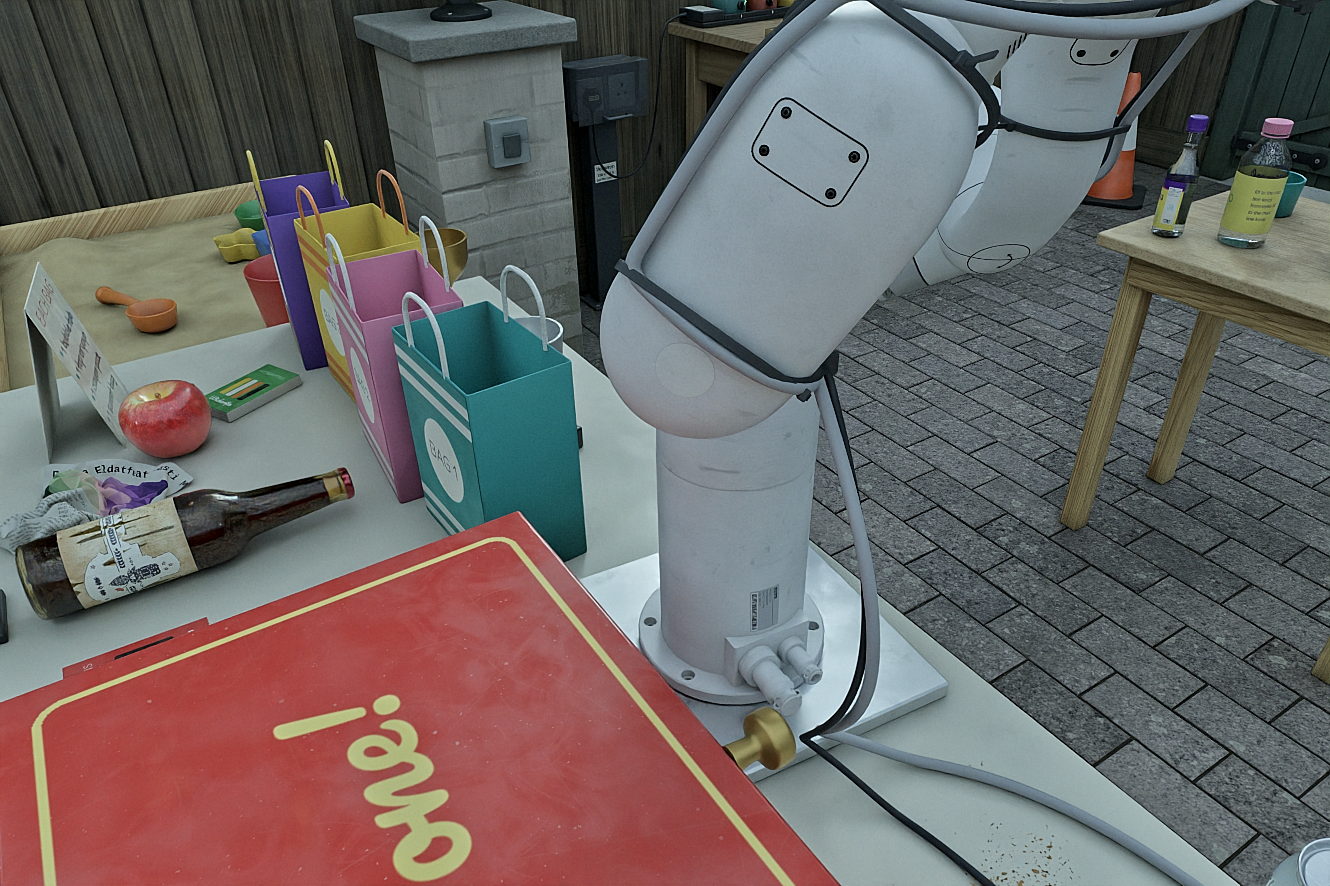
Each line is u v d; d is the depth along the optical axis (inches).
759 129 13.46
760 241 14.15
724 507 20.58
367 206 36.99
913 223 13.69
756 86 13.37
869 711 22.88
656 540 29.49
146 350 56.65
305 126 89.36
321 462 33.66
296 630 19.54
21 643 26.27
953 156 13.24
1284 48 134.32
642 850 15.11
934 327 105.64
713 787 16.08
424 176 86.44
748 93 13.30
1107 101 22.57
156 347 56.99
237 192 77.46
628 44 103.33
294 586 28.04
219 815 15.84
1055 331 104.06
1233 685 60.79
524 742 16.98
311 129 89.72
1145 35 12.92
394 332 27.30
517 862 14.98
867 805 21.28
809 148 13.26
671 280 15.04
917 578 70.13
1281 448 83.82
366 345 28.18
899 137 12.95
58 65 77.32
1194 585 68.90
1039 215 24.47
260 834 15.51
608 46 102.42
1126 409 89.81
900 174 13.20
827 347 15.30
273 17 83.86
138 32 78.98
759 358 15.05
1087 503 73.24
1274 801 53.52
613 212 107.60
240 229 70.25
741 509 20.57
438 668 18.55
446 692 18.02
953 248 26.34
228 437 35.24
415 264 32.96
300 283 37.67
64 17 75.97
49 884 14.85
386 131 93.65
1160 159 152.86
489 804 15.90
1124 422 87.85
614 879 14.70
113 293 60.91
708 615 22.49
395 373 29.04
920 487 79.92
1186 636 64.56
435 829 15.52
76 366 33.48
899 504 77.99
